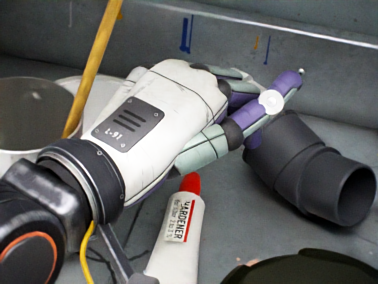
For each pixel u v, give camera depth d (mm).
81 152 618
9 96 735
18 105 742
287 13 890
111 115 659
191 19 879
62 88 723
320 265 673
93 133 649
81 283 732
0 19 925
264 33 872
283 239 786
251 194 824
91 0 891
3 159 665
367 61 866
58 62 939
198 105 651
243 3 893
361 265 677
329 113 906
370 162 869
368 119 901
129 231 781
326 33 864
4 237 557
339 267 673
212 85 657
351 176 802
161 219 792
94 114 819
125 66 925
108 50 919
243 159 820
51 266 591
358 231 800
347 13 877
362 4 868
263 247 777
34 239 572
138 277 587
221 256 766
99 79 855
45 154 630
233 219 799
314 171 774
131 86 684
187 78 663
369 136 898
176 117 646
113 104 678
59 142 629
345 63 872
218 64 901
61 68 940
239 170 846
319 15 884
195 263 738
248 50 886
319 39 863
